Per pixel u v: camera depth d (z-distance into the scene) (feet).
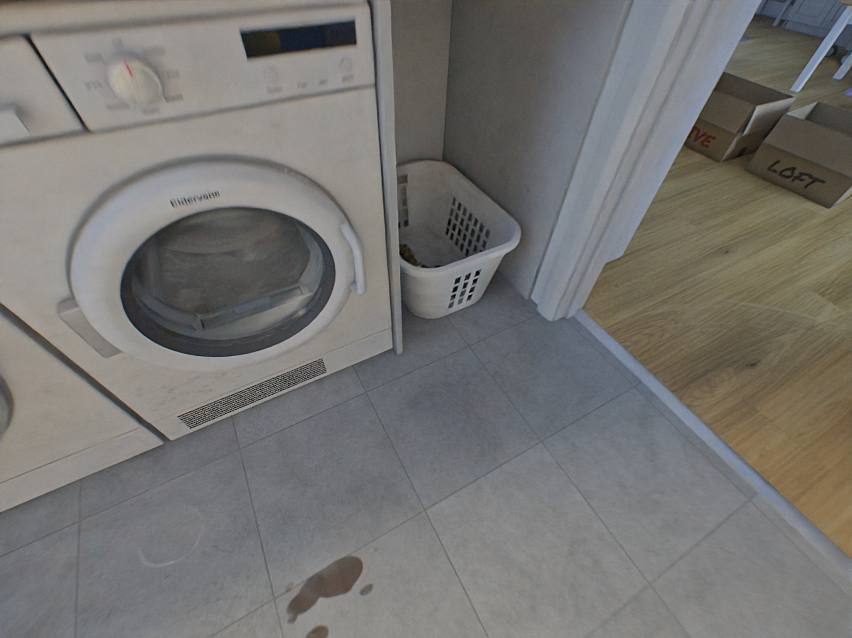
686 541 2.683
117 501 2.786
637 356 3.716
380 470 2.964
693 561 2.605
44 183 1.554
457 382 3.490
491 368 3.596
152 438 2.909
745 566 2.592
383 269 2.853
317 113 1.876
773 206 5.483
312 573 2.522
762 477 2.976
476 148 4.000
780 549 2.662
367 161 2.183
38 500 2.781
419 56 3.736
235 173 1.778
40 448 2.457
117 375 2.359
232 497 2.818
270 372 3.035
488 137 3.762
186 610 2.385
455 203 4.362
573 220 3.182
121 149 1.600
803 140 5.393
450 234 4.618
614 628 2.365
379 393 3.402
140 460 2.981
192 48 1.480
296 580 2.495
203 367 2.445
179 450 3.037
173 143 1.674
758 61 9.919
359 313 3.067
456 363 3.625
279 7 1.531
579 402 3.379
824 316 4.105
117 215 1.645
